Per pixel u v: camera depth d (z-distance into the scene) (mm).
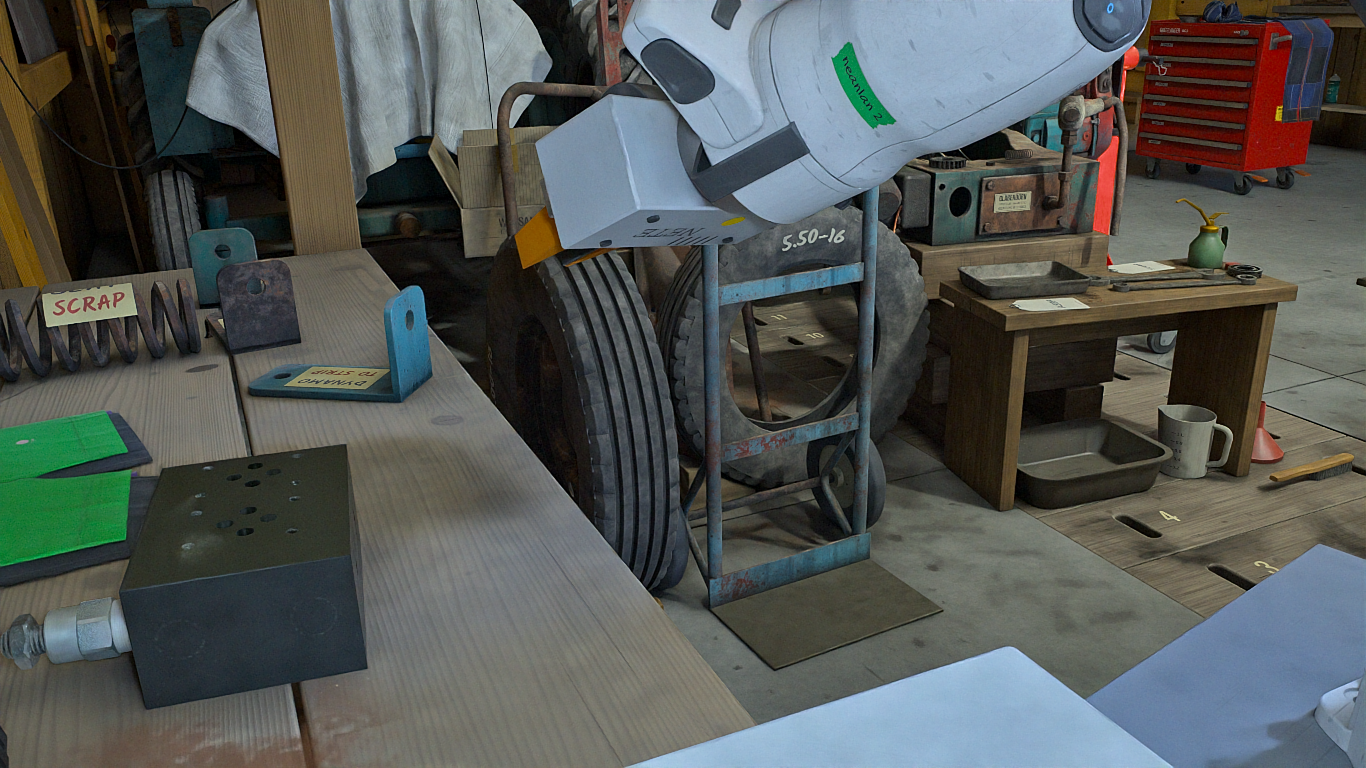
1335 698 511
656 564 1903
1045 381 2784
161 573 424
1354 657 557
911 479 2608
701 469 2027
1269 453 2642
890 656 1928
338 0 2786
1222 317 2560
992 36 389
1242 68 5585
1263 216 5274
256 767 397
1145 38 8298
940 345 2738
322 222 1184
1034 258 2737
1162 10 8114
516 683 441
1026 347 2309
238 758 401
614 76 2990
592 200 497
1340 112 7205
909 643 1965
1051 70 396
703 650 1961
